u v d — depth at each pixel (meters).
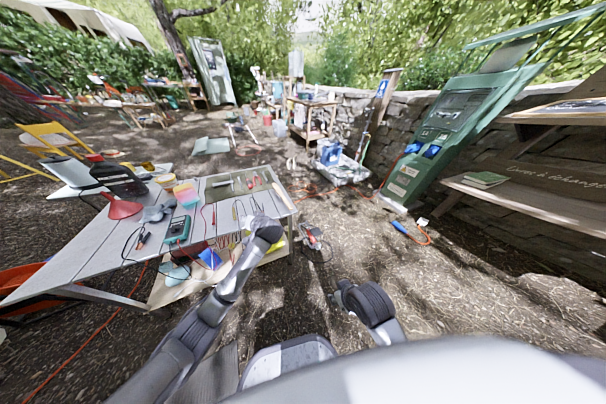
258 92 6.146
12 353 0.943
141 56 5.729
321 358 0.632
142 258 0.573
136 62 5.862
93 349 0.906
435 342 0.094
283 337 0.870
